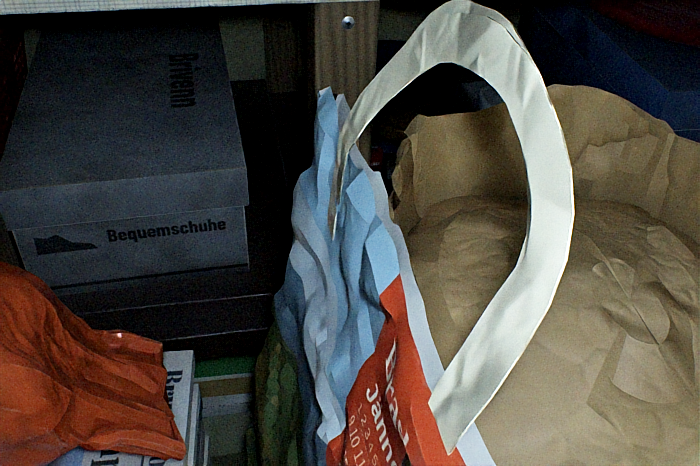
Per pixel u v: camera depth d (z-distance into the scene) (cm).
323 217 34.5
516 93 17.9
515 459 24.7
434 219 38.6
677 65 60.0
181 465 37.0
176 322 56.0
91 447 33.9
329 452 28.8
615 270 29.3
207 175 53.2
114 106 60.7
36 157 53.9
